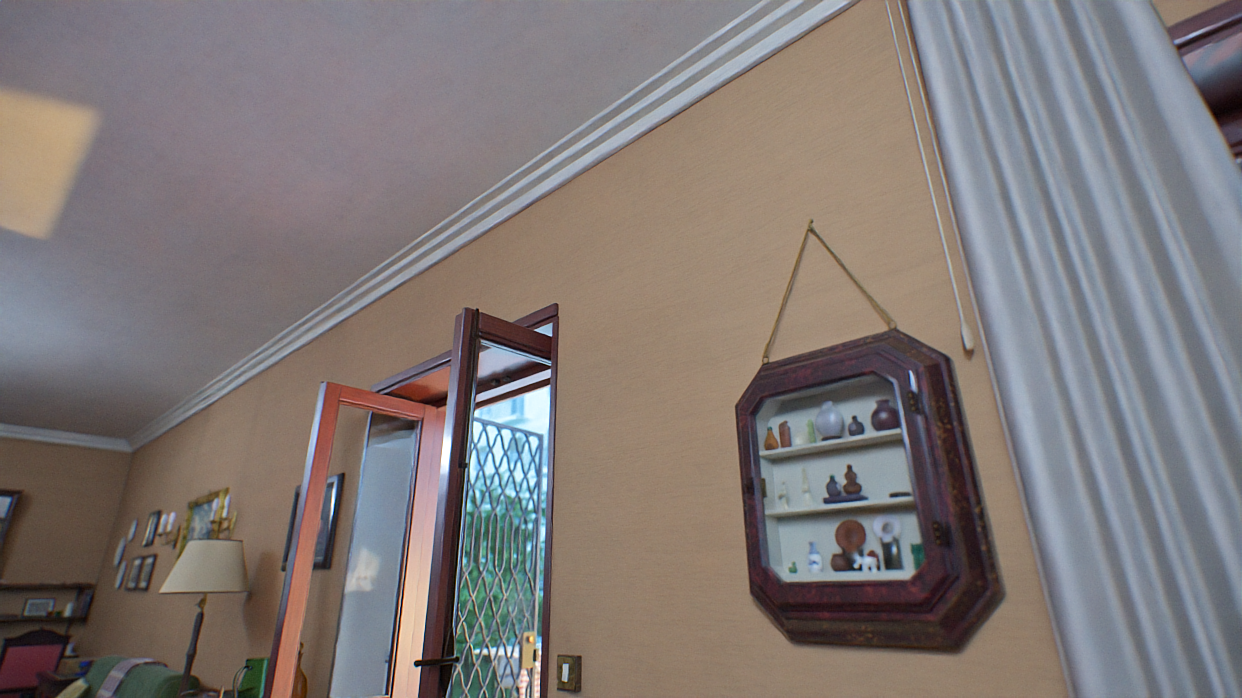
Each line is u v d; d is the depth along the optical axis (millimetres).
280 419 3922
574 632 1768
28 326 3889
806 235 1576
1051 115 1196
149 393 5222
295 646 2320
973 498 1138
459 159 2438
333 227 2880
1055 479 1010
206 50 1931
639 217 2068
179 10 1797
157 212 2747
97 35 1873
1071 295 1122
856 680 1230
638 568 1674
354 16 1824
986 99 1219
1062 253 1127
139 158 2405
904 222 1423
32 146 2331
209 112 2180
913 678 1164
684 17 1843
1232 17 1087
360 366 3296
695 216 1890
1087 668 895
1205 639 836
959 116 1285
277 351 4205
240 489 4082
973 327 1260
